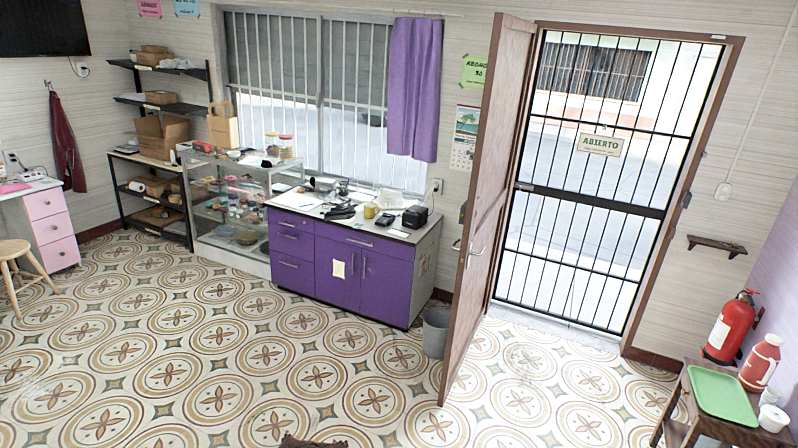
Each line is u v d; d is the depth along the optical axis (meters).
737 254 2.436
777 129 2.217
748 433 1.736
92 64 3.561
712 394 1.896
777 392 1.818
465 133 2.890
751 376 1.918
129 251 3.765
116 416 2.242
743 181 2.359
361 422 2.339
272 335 2.923
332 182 3.295
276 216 3.099
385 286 2.924
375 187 3.415
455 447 2.244
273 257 3.264
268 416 2.325
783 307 2.075
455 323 2.211
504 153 2.544
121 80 3.816
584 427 2.427
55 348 2.642
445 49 2.752
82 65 3.463
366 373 2.674
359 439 2.242
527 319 3.329
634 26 2.308
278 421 2.301
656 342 2.879
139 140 3.711
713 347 2.384
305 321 3.089
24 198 2.982
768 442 1.738
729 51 2.208
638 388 2.742
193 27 3.490
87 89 3.570
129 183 4.000
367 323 3.126
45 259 3.199
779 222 2.311
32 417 2.191
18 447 2.037
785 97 2.158
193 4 3.408
